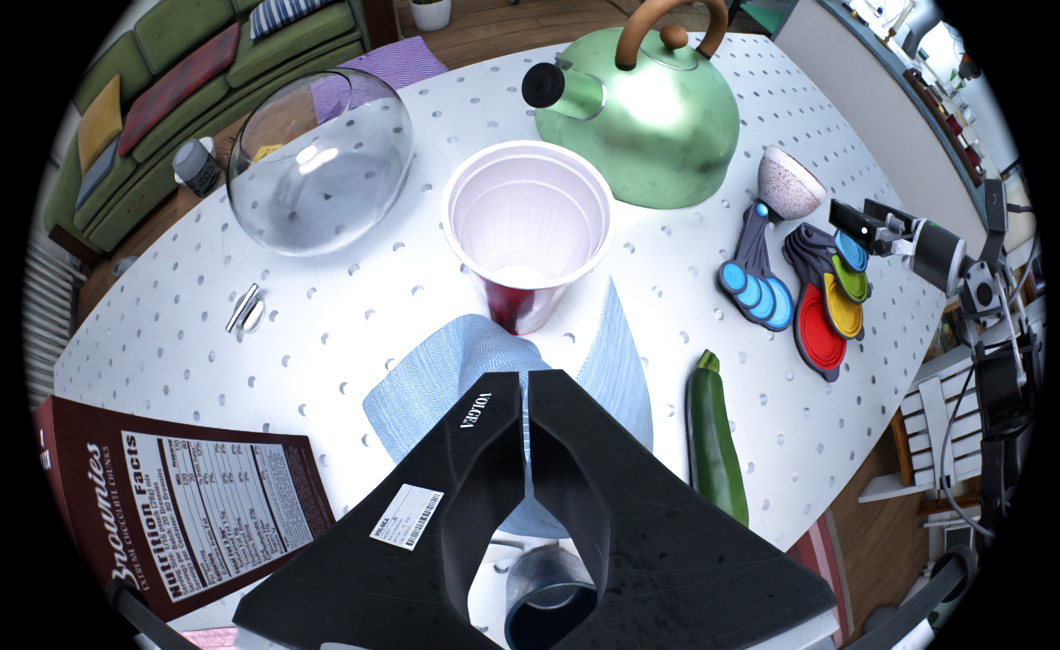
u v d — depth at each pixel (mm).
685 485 59
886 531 964
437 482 64
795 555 941
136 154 752
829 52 707
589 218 250
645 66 314
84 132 561
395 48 855
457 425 80
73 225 651
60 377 255
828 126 519
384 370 339
